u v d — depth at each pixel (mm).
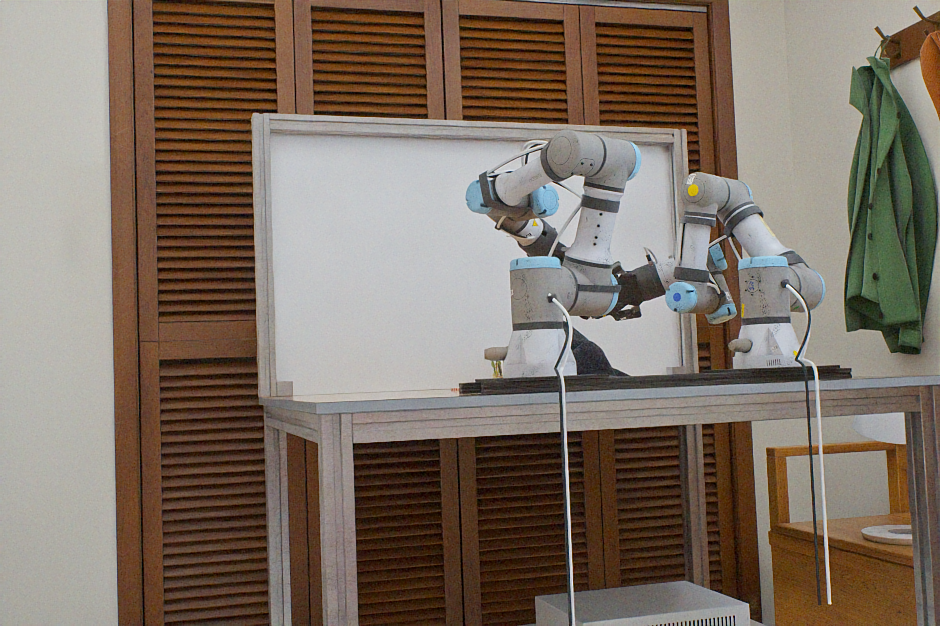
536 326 1744
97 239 2751
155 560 2744
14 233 2699
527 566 3010
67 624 2667
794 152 3305
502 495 3006
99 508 2706
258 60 2926
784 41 3338
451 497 2963
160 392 2788
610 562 3074
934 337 2693
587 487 3072
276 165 2563
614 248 2816
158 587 2742
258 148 2513
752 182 3272
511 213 1927
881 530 2391
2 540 2641
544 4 3143
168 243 2814
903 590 2197
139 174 2802
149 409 2767
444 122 2657
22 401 2676
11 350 2677
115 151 2763
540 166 1784
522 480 3032
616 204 1819
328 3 2970
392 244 2635
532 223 2060
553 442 3058
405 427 1639
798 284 1931
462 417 1656
